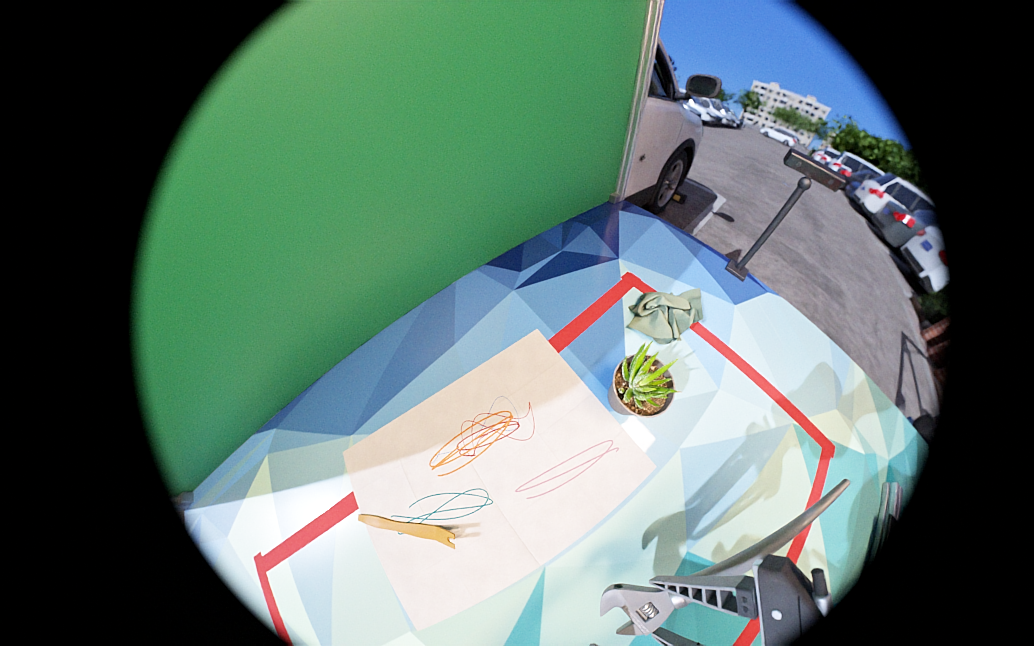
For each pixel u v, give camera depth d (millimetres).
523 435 284
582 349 356
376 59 126
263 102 84
